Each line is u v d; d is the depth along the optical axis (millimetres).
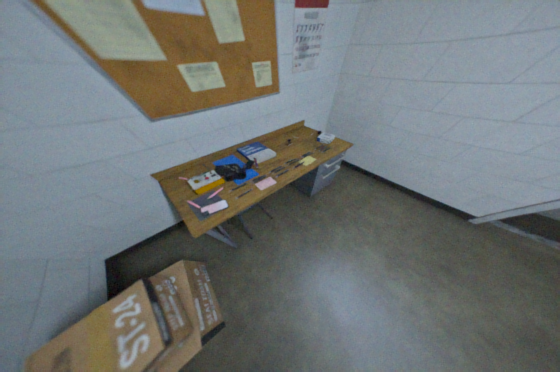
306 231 1489
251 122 1218
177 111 849
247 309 1094
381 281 1203
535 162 1099
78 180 827
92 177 848
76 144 737
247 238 1445
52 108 647
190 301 887
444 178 1461
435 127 1270
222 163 1166
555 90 926
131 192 1015
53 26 558
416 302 1128
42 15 544
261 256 1329
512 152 1121
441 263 1300
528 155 1095
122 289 1207
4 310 814
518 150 1102
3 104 603
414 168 1577
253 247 1385
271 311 1084
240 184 1005
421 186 1650
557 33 859
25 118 636
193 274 1046
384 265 1279
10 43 554
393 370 945
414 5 1037
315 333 1018
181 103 837
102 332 685
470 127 1156
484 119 1098
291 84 1218
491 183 1285
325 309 1090
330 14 1074
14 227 839
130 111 757
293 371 932
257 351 976
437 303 1130
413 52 1122
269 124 1354
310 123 1739
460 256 1342
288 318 1061
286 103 1315
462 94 1090
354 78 1439
